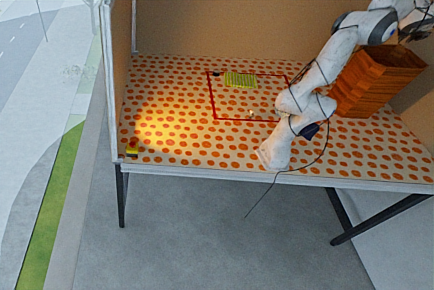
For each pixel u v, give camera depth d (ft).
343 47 3.184
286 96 3.743
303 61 6.679
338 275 6.249
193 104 5.586
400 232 5.544
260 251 6.617
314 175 4.392
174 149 4.767
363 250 6.413
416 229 5.232
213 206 7.436
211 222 7.123
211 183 7.938
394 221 5.684
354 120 5.260
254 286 6.095
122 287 6.084
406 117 5.178
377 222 5.504
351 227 6.206
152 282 6.153
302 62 6.648
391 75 4.436
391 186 4.268
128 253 6.587
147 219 7.181
